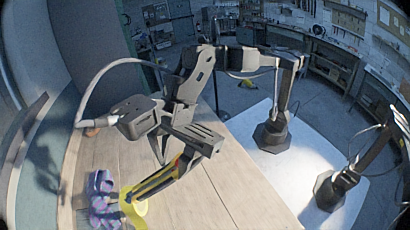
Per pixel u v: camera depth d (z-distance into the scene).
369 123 1.145
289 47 2.731
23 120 0.193
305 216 0.337
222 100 2.067
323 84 2.072
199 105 0.659
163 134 0.251
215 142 0.183
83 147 0.537
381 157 0.683
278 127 0.576
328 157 0.488
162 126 0.228
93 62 0.669
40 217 0.118
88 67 0.668
